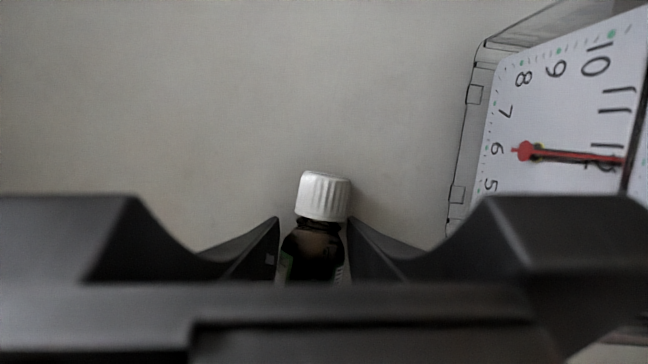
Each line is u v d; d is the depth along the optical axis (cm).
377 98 15.1
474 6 14.7
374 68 14.9
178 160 15.1
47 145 14.8
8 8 13.9
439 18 14.7
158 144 15.0
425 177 15.7
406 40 14.8
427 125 15.4
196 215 15.5
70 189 15.1
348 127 15.2
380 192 15.7
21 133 14.7
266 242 11.4
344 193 13.7
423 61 15.0
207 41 14.4
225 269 7.1
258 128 15.1
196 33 14.4
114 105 14.7
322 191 13.3
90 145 14.9
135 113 14.7
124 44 14.3
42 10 14.0
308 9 14.4
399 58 14.9
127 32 14.2
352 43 14.7
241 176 15.4
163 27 14.3
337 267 13.7
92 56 14.3
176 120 14.9
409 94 15.1
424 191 15.8
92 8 14.0
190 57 14.5
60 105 14.6
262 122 15.0
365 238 10.5
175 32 14.3
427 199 15.9
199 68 14.6
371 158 15.5
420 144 15.5
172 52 14.4
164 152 15.0
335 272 13.7
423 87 15.1
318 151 15.3
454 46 14.9
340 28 14.6
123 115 14.7
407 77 15.0
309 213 13.5
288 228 15.8
